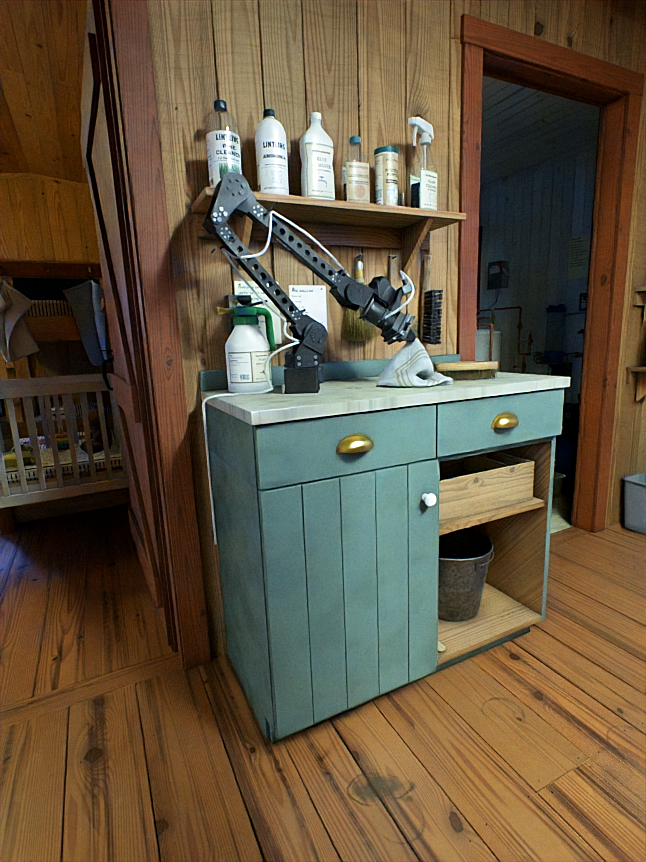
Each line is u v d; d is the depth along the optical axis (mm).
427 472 1238
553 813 1036
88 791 1129
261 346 1284
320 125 1346
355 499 1149
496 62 1735
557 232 3241
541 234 3354
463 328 1815
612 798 1064
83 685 1481
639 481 2496
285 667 1137
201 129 1307
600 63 1909
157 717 1344
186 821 1050
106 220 1631
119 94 1208
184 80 1269
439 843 985
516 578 1671
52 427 2212
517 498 1497
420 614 1310
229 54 1309
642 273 2279
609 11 1910
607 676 1434
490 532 1758
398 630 1282
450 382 1322
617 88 1975
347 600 1188
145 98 1220
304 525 1097
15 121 3151
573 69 1850
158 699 1411
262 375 1297
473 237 1766
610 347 2232
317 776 1145
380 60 1508
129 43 1185
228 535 1364
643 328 2353
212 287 1389
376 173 1459
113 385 2063
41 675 1533
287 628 1121
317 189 1351
